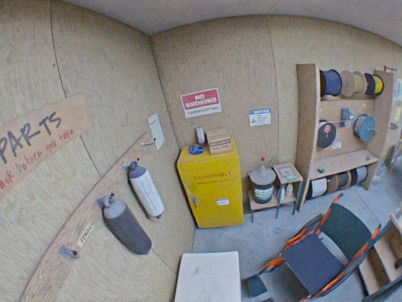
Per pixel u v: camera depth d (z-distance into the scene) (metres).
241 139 1.787
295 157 1.837
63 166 0.425
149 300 0.663
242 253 1.563
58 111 0.413
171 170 1.540
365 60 1.074
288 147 1.781
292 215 1.828
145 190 0.780
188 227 1.761
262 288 1.019
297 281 1.055
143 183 0.763
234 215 1.795
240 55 1.357
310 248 0.983
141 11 0.754
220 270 1.001
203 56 1.394
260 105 1.581
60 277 0.257
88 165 0.551
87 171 0.541
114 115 0.767
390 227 0.891
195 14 1.027
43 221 0.296
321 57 1.224
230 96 1.568
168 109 1.684
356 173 1.526
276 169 1.804
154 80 1.386
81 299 0.293
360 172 1.515
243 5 0.912
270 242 1.588
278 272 1.226
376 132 1.339
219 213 1.792
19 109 0.254
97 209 0.529
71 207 0.425
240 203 1.690
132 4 0.625
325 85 1.105
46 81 0.348
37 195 0.300
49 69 0.352
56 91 0.400
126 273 0.590
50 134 0.377
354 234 0.715
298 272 0.846
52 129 0.386
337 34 1.036
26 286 0.131
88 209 0.483
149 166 1.102
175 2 0.749
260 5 0.901
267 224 1.832
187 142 1.859
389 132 1.430
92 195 0.521
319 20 1.013
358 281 0.681
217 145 1.483
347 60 1.156
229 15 1.138
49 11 0.260
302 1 0.710
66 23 0.373
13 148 0.234
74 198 0.448
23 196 0.249
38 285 0.168
